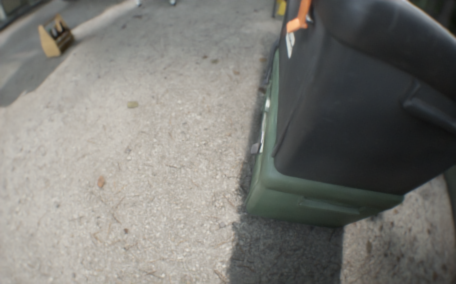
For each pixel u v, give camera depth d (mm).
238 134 753
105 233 525
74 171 644
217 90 895
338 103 174
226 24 1343
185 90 894
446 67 88
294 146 259
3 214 496
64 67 1074
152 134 749
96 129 761
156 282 453
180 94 878
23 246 445
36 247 456
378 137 192
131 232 535
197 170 665
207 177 651
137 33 1283
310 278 453
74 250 478
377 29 101
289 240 527
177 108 828
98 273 448
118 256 488
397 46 103
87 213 557
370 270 433
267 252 510
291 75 302
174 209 585
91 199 587
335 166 267
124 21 1463
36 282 381
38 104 869
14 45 1604
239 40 1190
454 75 87
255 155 701
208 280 464
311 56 190
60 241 487
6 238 442
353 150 225
